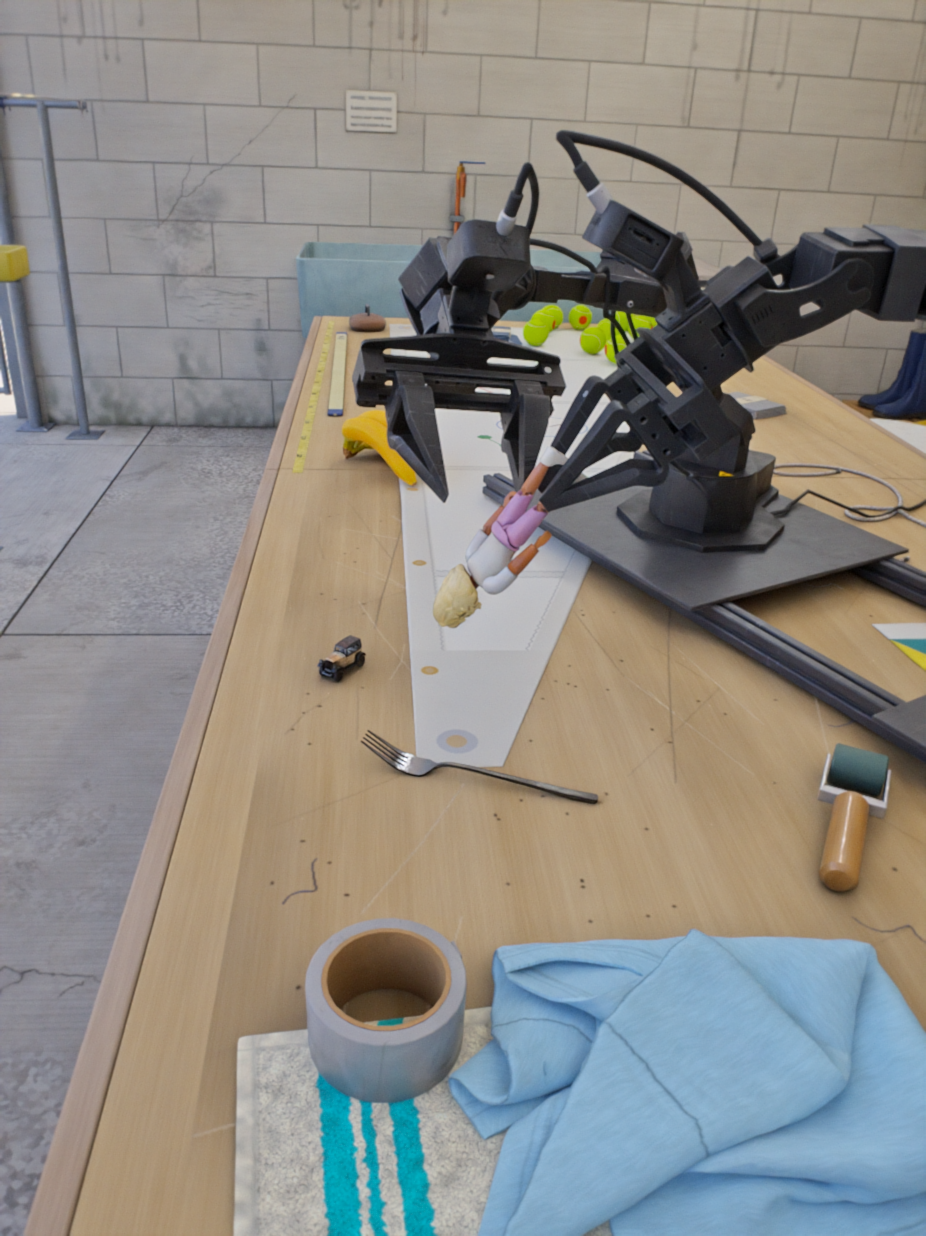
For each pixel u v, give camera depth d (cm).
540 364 69.2
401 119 389.5
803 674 95.9
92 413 435.1
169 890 67.8
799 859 73.6
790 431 183.1
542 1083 52.3
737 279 53.8
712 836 75.7
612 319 92.1
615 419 53.9
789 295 52.4
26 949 162.9
